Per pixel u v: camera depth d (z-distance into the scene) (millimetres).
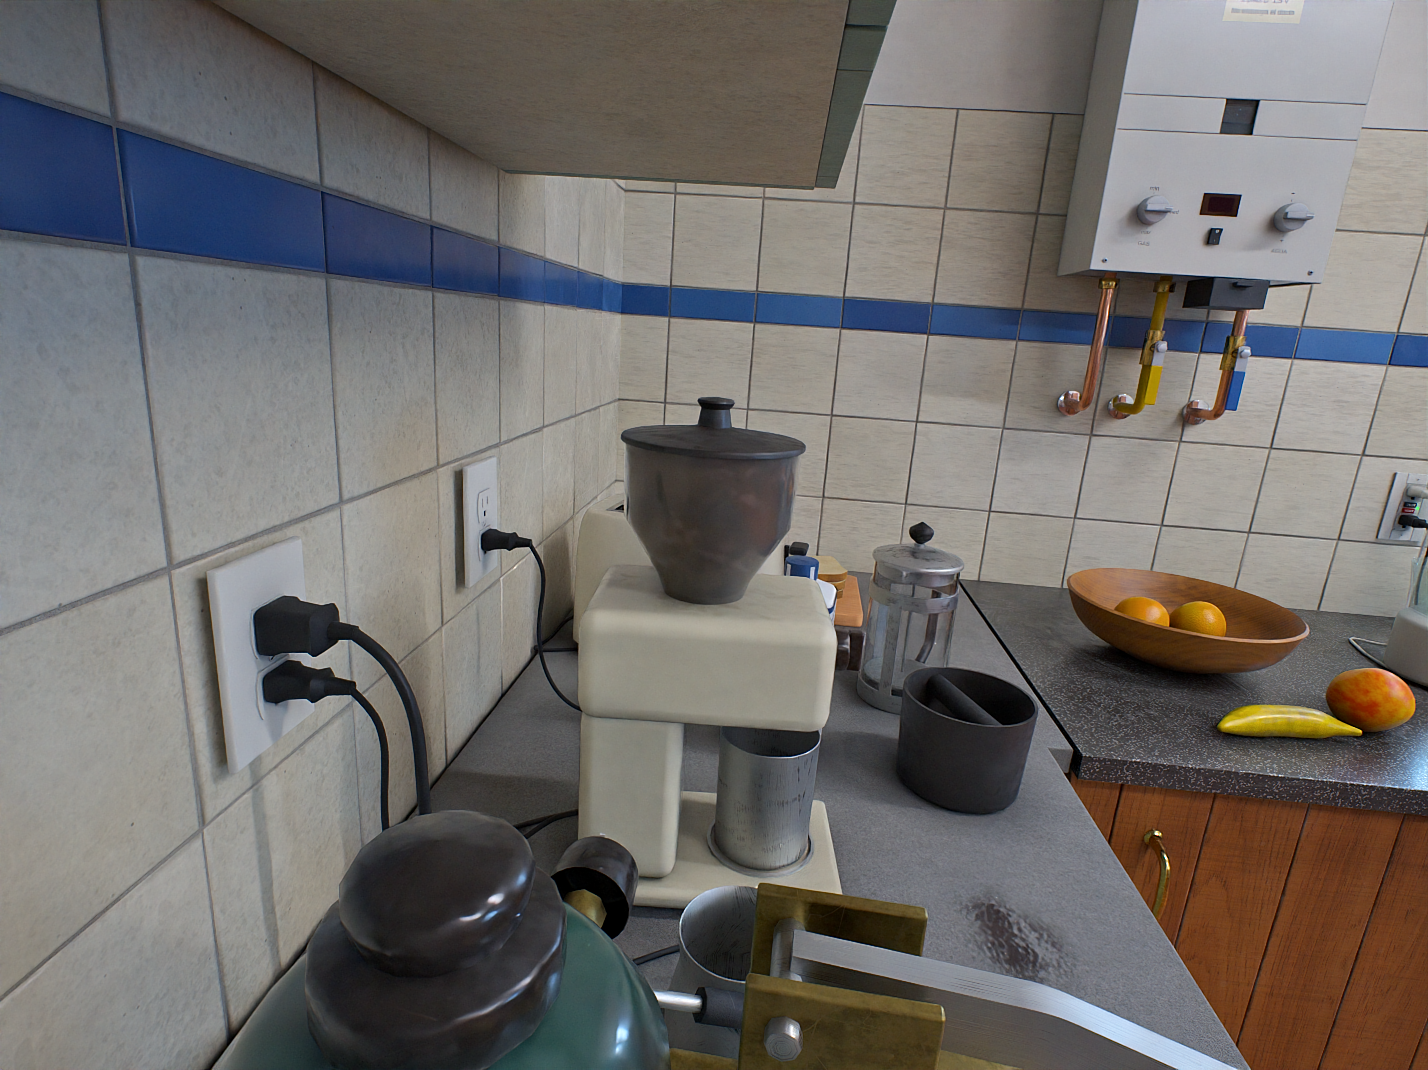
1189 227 1103
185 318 376
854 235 1285
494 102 497
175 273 368
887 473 1380
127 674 360
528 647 979
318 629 423
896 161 1251
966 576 1415
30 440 303
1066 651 1102
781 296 1320
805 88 427
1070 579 1152
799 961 168
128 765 365
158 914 392
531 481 933
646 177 714
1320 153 1066
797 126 505
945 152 1241
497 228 758
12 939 314
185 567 390
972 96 1218
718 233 1303
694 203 1294
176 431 376
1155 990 520
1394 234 1216
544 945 180
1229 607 1156
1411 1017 887
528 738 778
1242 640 947
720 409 511
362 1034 158
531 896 191
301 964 200
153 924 389
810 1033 158
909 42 1206
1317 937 872
